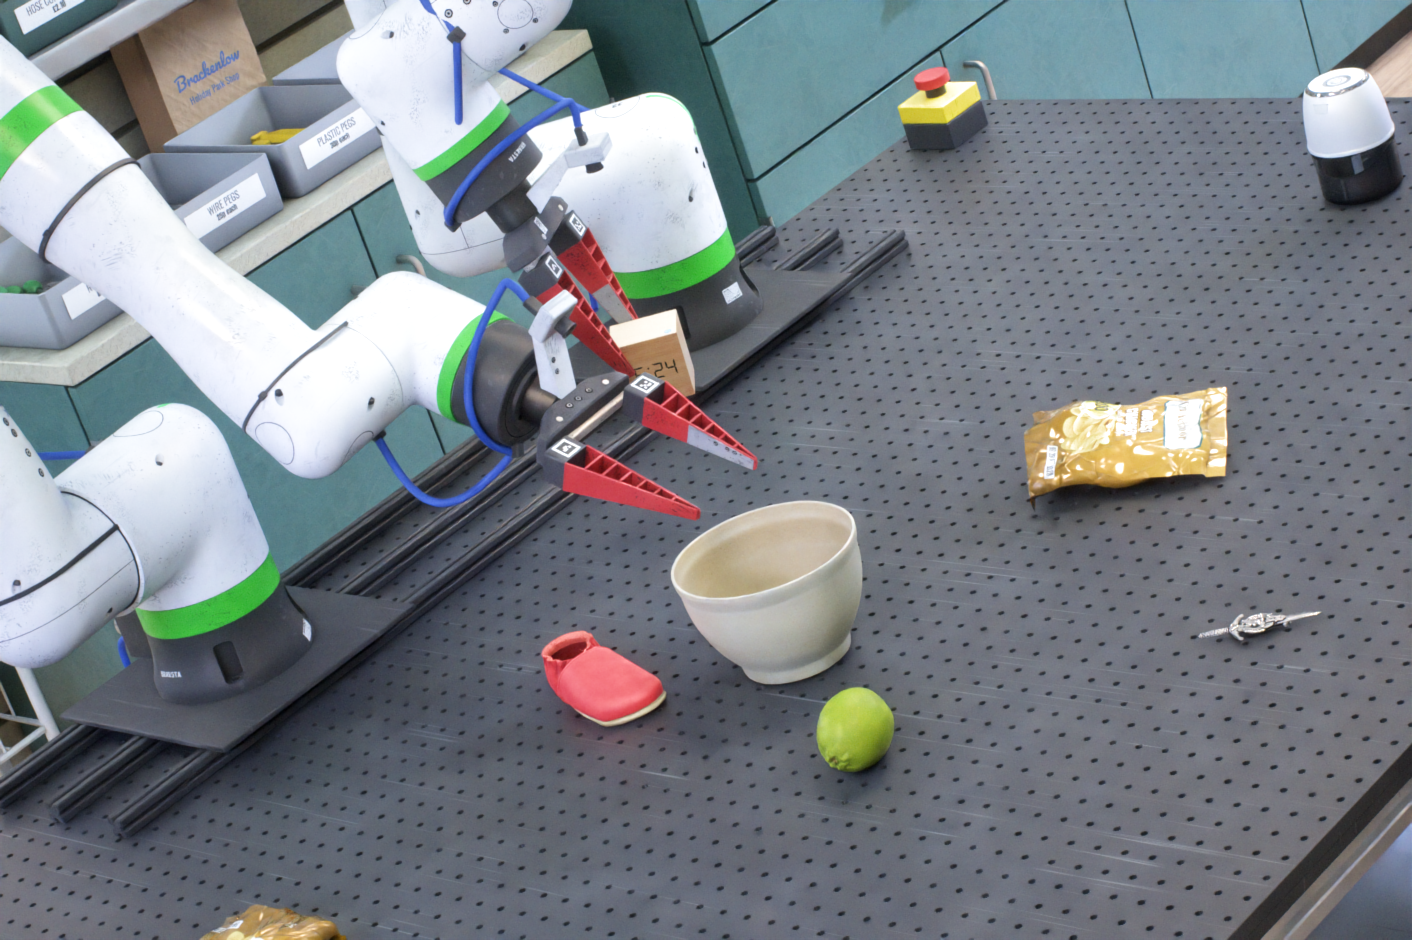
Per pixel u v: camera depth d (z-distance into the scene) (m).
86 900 2.973
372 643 3.241
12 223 3.014
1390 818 2.559
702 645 3.045
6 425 2.996
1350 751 2.561
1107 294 3.461
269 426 2.980
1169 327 3.343
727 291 3.600
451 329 3.031
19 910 2.995
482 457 3.579
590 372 3.630
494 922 2.726
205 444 3.150
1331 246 3.396
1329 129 3.434
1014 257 3.624
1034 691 2.789
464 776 2.963
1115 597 2.888
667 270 3.568
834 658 2.931
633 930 2.650
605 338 3.175
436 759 3.007
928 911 2.545
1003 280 3.577
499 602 3.255
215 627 3.171
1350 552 2.832
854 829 2.683
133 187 3.009
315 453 2.975
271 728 3.159
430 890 2.803
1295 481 2.974
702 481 3.359
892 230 3.744
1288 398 3.123
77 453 3.193
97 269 3.002
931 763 2.737
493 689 3.095
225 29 4.589
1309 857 2.459
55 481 3.094
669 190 3.539
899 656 2.913
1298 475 2.983
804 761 2.803
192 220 4.196
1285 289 3.338
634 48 4.668
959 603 2.965
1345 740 2.577
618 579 3.220
